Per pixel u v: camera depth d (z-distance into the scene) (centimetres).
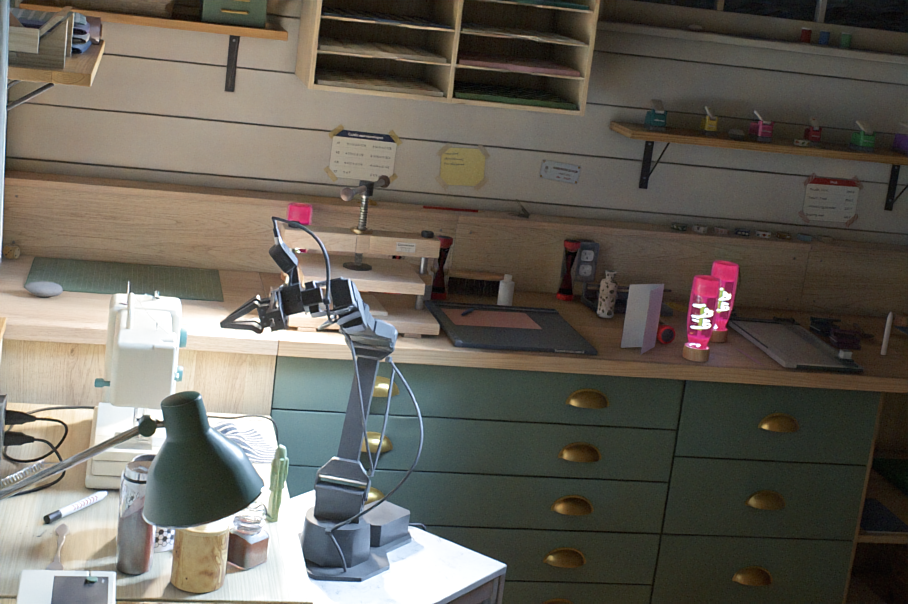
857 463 341.6
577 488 328.9
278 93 364.7
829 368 334.0
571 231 376.9
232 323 241.1
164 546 233.7
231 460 169.9
